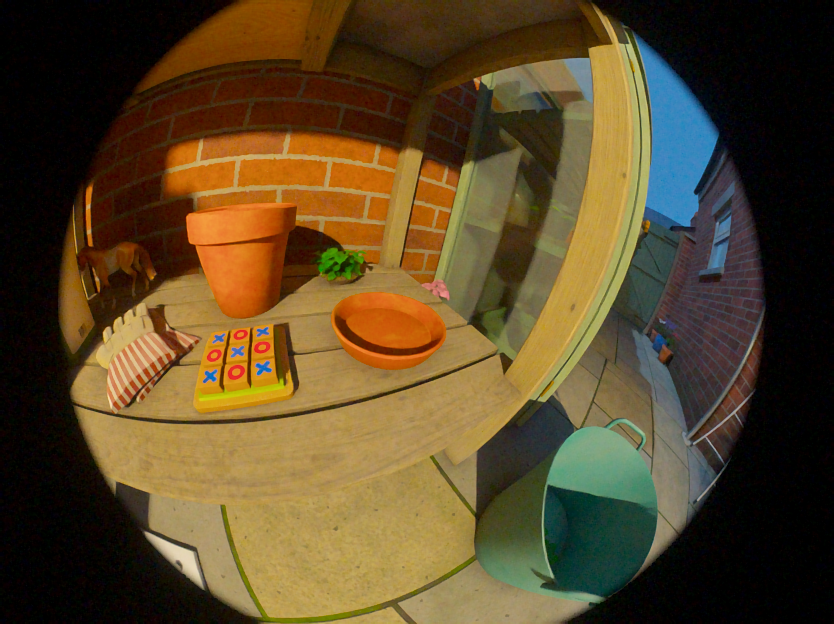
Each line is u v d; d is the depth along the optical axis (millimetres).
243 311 211
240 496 56
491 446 372
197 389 102
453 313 362
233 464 74
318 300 306
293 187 350
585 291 142
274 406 134
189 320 170
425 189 516
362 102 300
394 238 488
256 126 220
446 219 605
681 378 511
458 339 290
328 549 128
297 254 438
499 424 236
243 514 118
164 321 140
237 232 148
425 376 214
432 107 328
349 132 337
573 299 154
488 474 306
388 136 383
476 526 198
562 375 309
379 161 414
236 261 169
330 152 347
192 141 139
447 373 237
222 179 243
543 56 77
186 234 241
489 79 298
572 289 154
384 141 387
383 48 181
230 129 186
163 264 221
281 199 350
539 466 186
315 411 155
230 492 54
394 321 285
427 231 596
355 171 402
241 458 81
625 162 74
